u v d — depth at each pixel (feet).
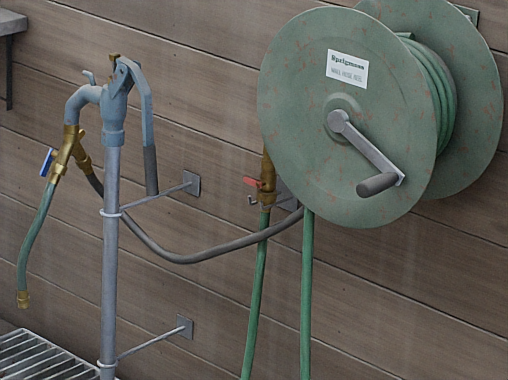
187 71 10.670
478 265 9.375
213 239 10.949
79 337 12.355
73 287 12.228
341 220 8.780
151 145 9.913
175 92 10.811
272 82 8.862
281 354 10.782
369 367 10.231
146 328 11.735
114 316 10.650
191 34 10.547
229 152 10.603
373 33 8.256
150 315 11.660
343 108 8.527
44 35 11.636
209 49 10.466
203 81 10.588
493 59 8.585
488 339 9.473
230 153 10.599
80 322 12.292
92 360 12.318
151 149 9.885
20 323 12.868
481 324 9.482
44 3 11.535
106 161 10.168
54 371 12.025
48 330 12.621
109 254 10.430
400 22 8.958
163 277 11.437
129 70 9.799
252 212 10.606
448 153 8.973
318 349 10.516
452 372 9.745
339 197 8.744
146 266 11.538
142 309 11.707
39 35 11.677
